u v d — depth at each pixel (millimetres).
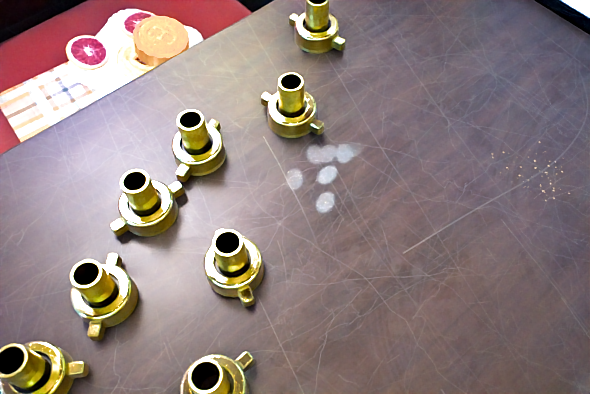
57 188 422
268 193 419
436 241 398
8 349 316
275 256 392
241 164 433
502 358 355
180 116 400
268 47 499
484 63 488
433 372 351
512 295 377
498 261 390
